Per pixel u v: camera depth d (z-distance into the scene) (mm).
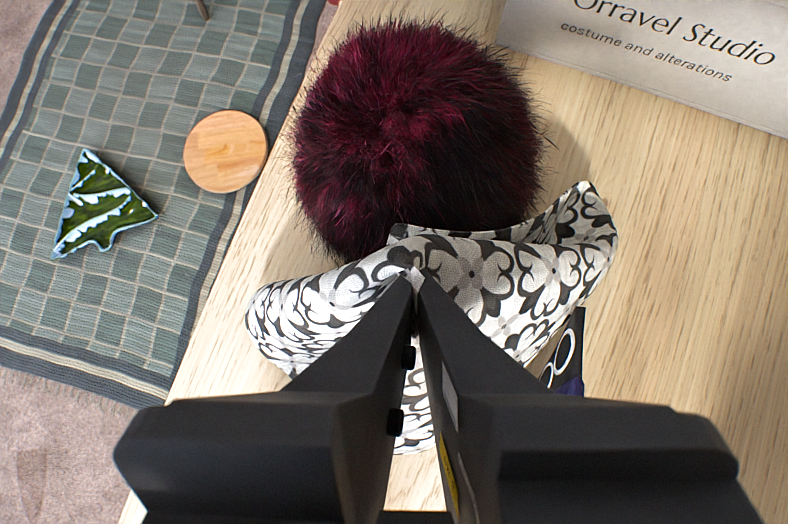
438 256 128
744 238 250
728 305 243
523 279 153
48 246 1204
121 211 1188
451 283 133
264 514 57
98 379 1133
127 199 1178
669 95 263
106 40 1313
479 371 78
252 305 220
